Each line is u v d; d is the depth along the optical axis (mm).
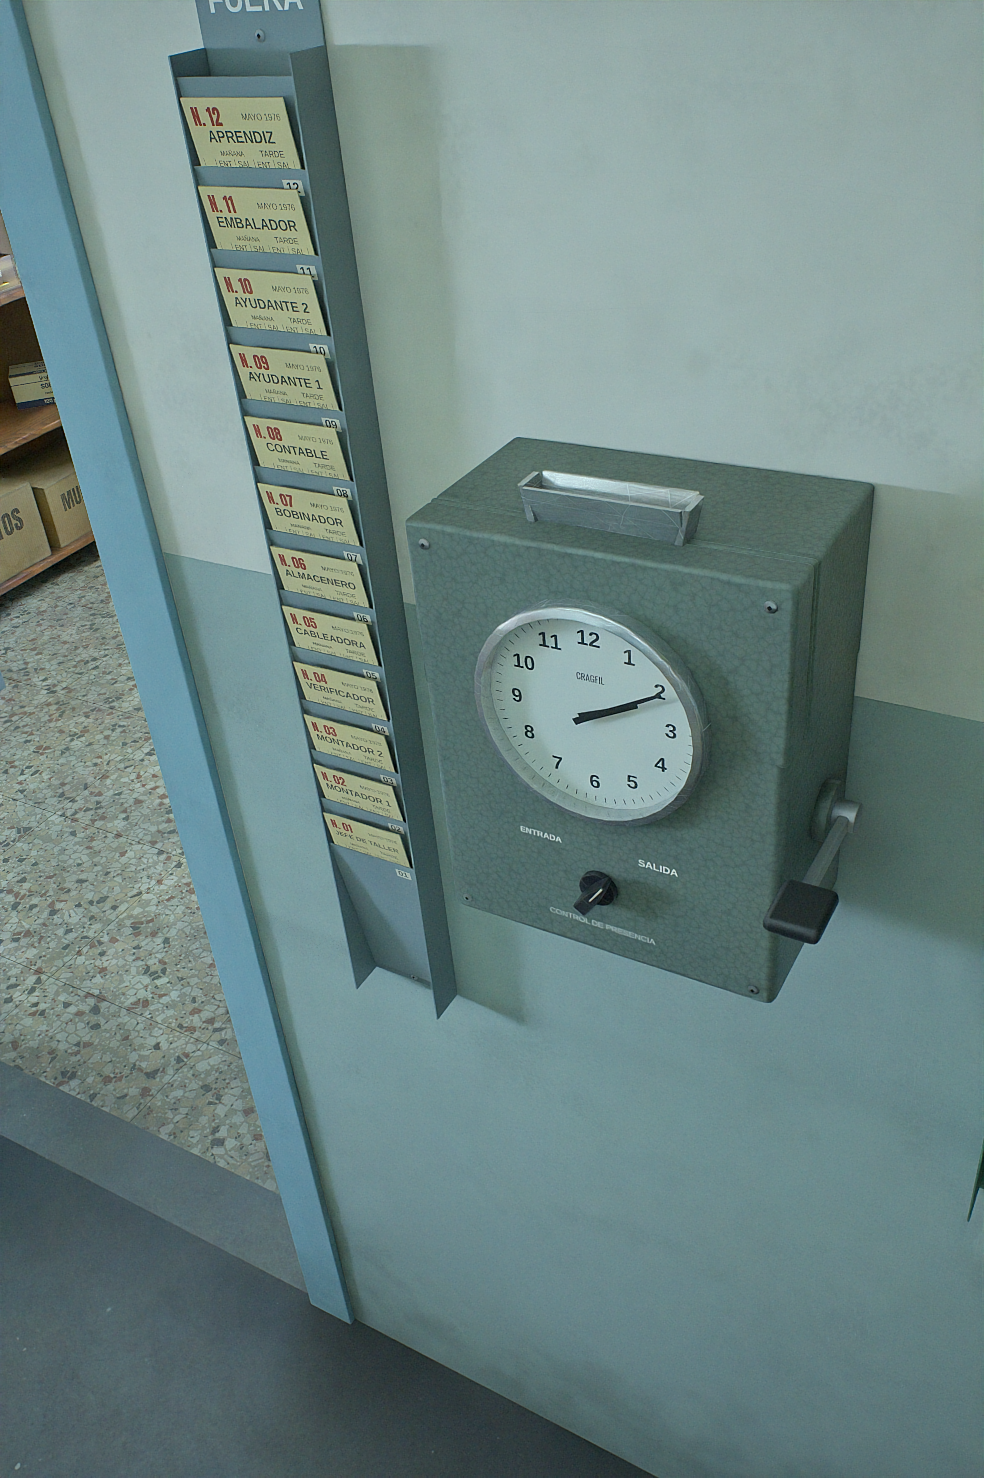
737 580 716
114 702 3391
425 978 1327
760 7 694
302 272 892
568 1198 1423
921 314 736
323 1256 1801
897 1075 1068
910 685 868
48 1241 2041
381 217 880
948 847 921
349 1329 1874
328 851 1235
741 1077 1168
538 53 767
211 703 1268
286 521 1026
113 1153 2172
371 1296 1818
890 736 896
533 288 851
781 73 706
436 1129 1486
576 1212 1430
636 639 757
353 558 1015
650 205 782
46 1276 1989
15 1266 2008
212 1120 2213
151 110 928
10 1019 2455
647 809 837
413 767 1138
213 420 1062
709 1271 1360
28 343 4055
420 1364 1822
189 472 1109
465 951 1276
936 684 857
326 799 1196
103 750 3204
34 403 3941
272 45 849
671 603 746
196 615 1206
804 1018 1087
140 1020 2423
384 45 813
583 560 761
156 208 973
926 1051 1037
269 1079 1602
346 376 927
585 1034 1250
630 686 794
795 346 783
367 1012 1427
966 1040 1010
